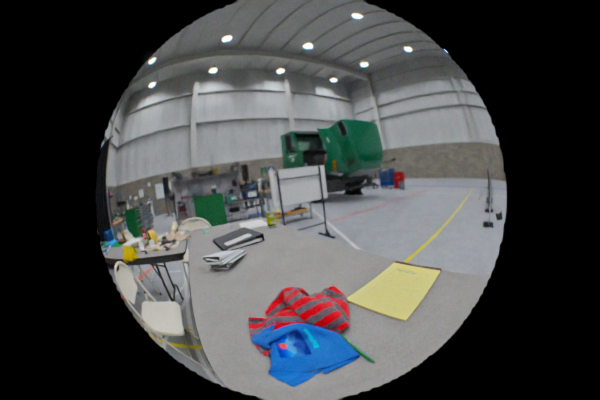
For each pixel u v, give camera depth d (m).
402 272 0.587
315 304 0.433
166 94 9.431
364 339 0.329
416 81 10.759
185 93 10.278
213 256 0.787
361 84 16.097
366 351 0.283
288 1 4.350
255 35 7.981
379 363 0.222
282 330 0.364
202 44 6.962
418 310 0.364
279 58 10.545
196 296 0.566
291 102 14.060
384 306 0.434
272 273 0.766
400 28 5.596
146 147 9.220
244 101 12.638
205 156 11.606
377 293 0.508
